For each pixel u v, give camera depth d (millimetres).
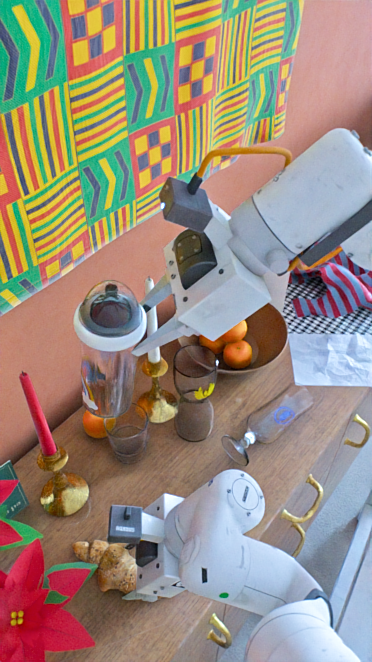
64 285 895
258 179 1267
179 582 705
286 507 1001
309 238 505
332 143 469
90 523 910
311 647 419
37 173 631
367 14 1316
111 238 800
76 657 771
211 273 525
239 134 945
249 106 927
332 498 1794
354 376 1134
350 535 1706
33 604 563
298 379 1129
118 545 884
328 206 480
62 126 629
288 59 956
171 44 712
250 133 992
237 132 937
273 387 1115
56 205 673
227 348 1115
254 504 639
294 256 528
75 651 776
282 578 595
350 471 1864
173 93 762
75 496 933
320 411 1072
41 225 665
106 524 909
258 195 510
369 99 1587
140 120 733
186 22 715
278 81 963
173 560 705
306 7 1085
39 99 583
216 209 517
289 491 951
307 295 1312
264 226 500
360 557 1523
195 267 521
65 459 855
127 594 799
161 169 815
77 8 570
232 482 642
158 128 767
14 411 947
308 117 1324
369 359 1166
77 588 580
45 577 585
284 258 500
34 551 610
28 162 615
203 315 533
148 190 812
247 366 1134
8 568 858
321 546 1681
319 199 477
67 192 684
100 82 643
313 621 452
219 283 510
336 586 1466
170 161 823
